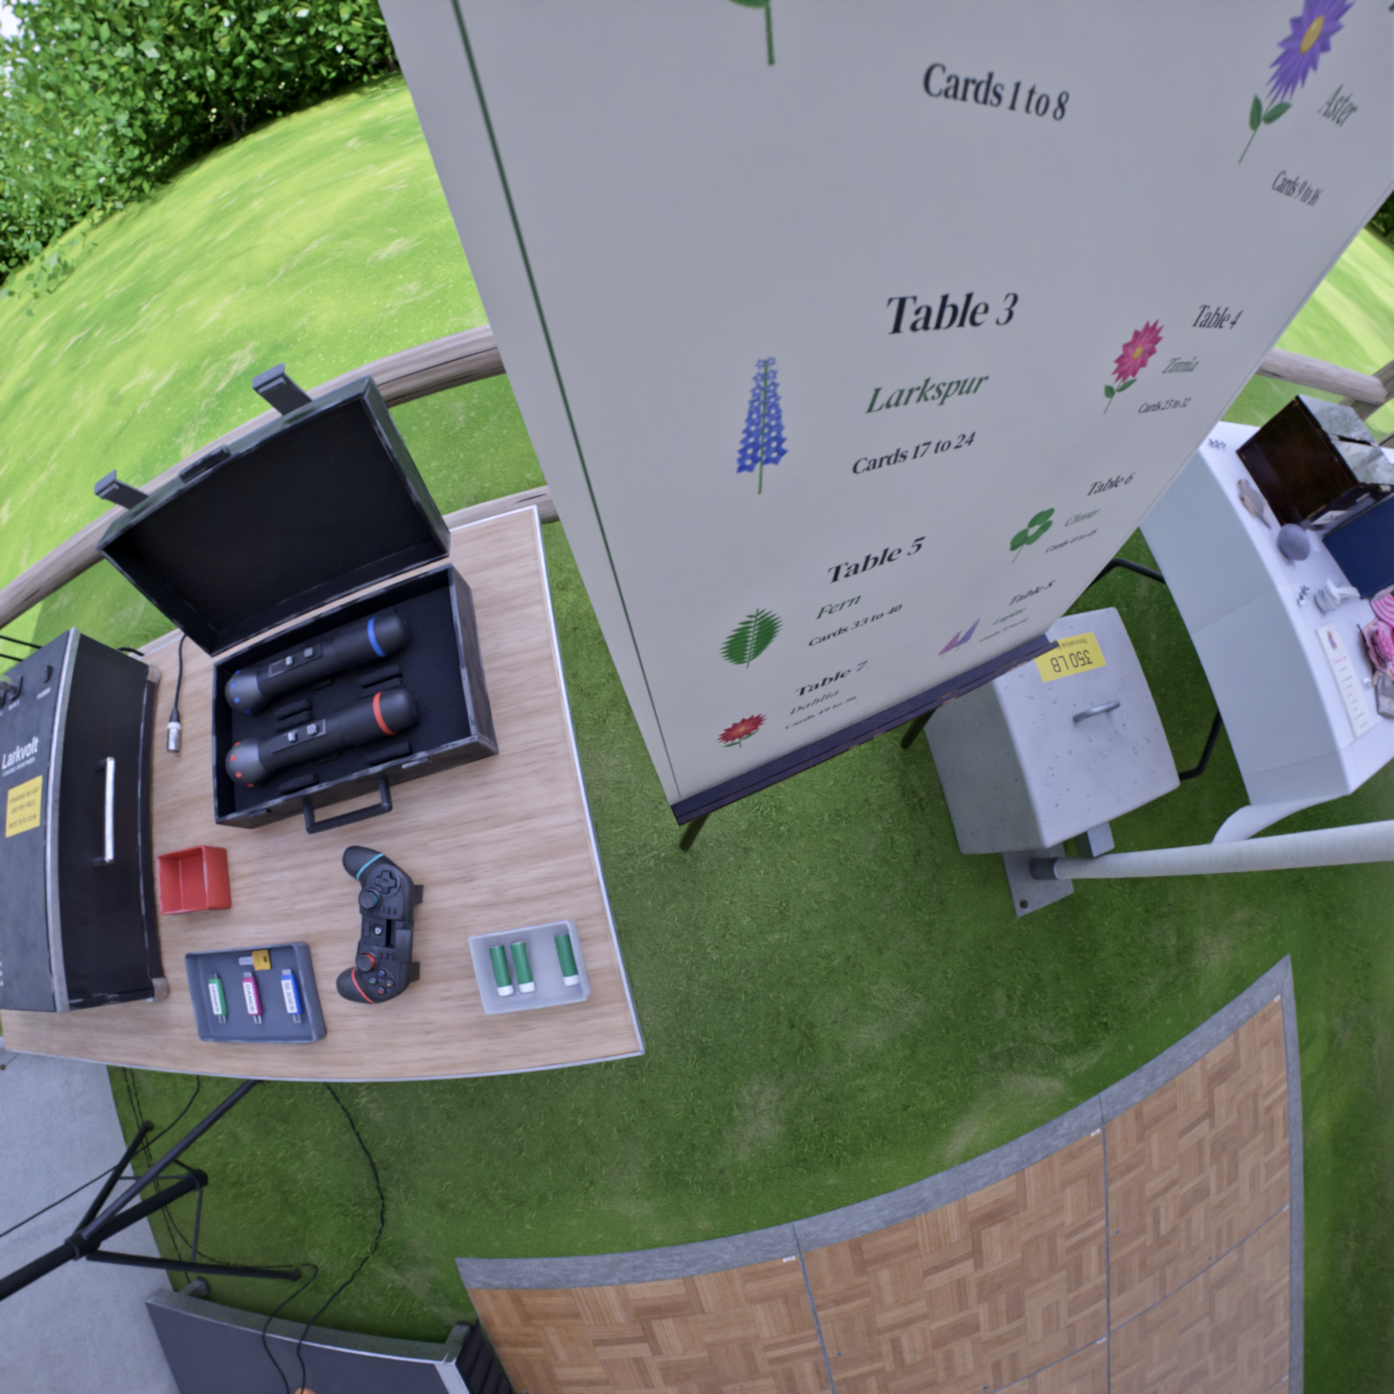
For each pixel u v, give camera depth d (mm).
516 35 52
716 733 468
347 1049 442
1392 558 454
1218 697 739
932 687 645
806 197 106
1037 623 599
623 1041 446
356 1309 861
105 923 386
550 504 1054
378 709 453
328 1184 982
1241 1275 711
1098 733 886
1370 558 496
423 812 505
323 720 455
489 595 563
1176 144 84
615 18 53
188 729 537
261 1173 976
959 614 453
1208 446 629
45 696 375
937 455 237
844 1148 1014
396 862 492
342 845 497
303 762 490
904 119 84
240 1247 891
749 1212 977
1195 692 1268
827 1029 1096
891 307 149
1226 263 138
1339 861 369
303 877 489
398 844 497
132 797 475
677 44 61
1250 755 678
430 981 462
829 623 365
